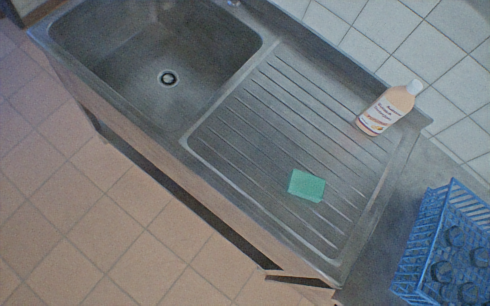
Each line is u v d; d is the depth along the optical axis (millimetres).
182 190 1445
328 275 728
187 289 1466
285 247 747
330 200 812
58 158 1585
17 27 1842
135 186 1608
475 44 666
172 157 791
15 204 1454
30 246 1397
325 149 866
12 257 1360
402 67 853
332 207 804
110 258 1453
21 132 1596
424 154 922
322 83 959
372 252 771
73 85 955
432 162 916
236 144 824
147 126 790
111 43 1152
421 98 886
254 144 832
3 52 1756
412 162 901
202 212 1423
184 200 1429
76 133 1655
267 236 779
